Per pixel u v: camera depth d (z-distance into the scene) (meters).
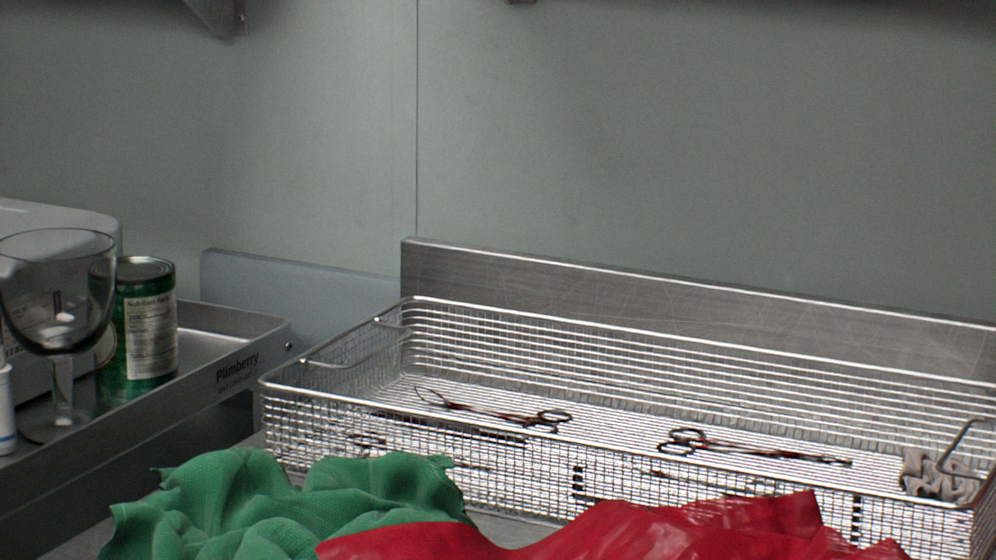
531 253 1.741
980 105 1.571
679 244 1.714
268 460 1.380
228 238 1.917
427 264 1.772
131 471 2.042
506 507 1.467
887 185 1.621
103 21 1.920
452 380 1.723
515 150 1.761
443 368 1.758
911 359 1.598
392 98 1.802
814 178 1.647
